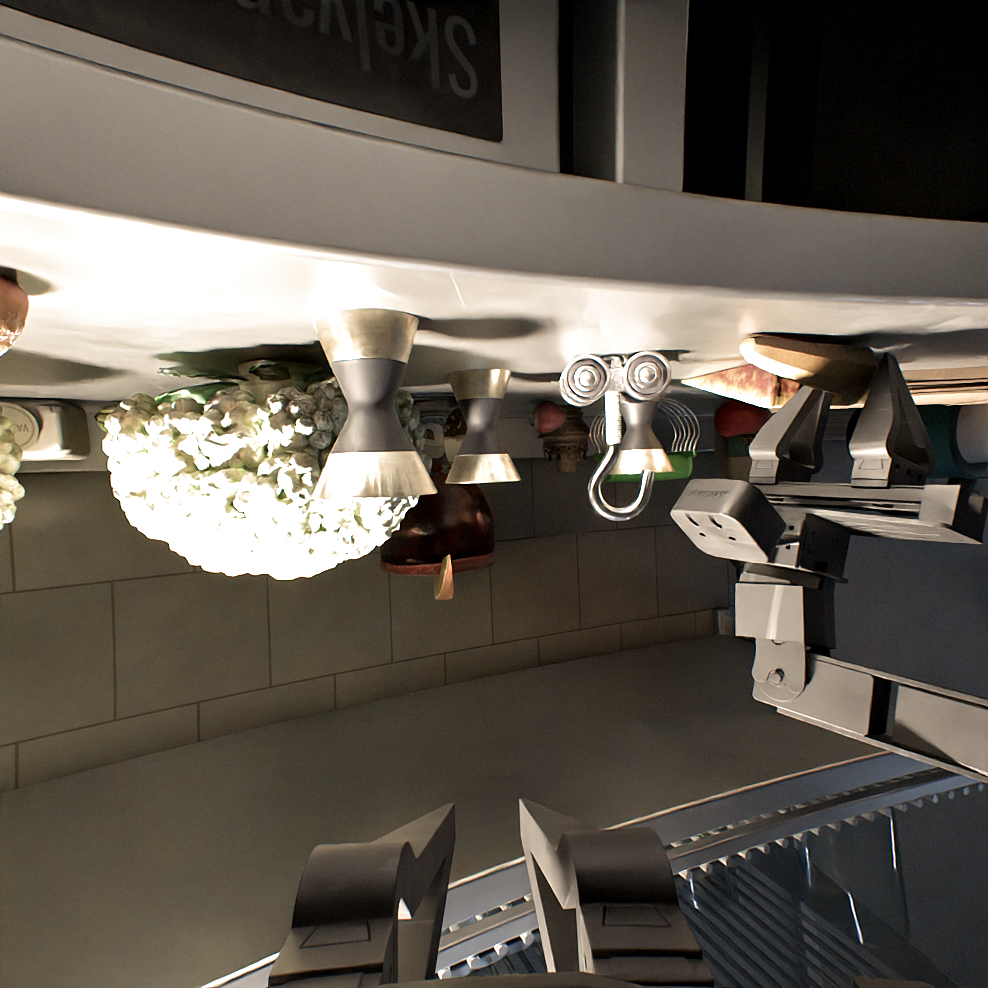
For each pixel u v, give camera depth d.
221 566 0.370
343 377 0.288
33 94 0.181
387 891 0.135
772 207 0.293
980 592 1.419
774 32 1.133
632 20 0.285
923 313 0.359
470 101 0.274
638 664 0.950
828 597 0.425
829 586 0.427
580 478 0.997
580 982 0.097
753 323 0.348
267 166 0.203
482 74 0.276
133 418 0.359
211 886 0.508
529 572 0.963
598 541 1.015
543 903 0.176
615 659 0.976
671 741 0.700
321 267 0.221
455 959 0.492
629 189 0.261
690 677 0.893
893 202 1.273
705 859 0.593
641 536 1.051
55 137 0.183
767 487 0.454
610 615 1.028
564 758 0.665
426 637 0.894
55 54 0.184
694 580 1.100
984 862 1.418
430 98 0.266
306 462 0.329
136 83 0.190
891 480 0.397
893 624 1.317
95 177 0.186
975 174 1.357
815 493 0.427
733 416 0.778
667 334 0.362
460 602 0.915
